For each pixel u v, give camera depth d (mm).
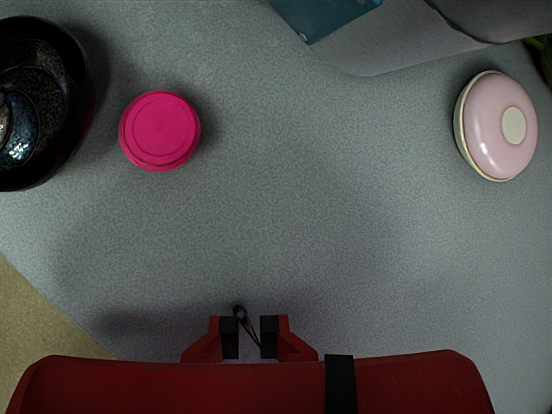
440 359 172
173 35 212
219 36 218
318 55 216
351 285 260
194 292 235
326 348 262
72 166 208
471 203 277
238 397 156
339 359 175
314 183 244
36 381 152
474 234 281
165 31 210
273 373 169
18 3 185
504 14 103
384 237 261
